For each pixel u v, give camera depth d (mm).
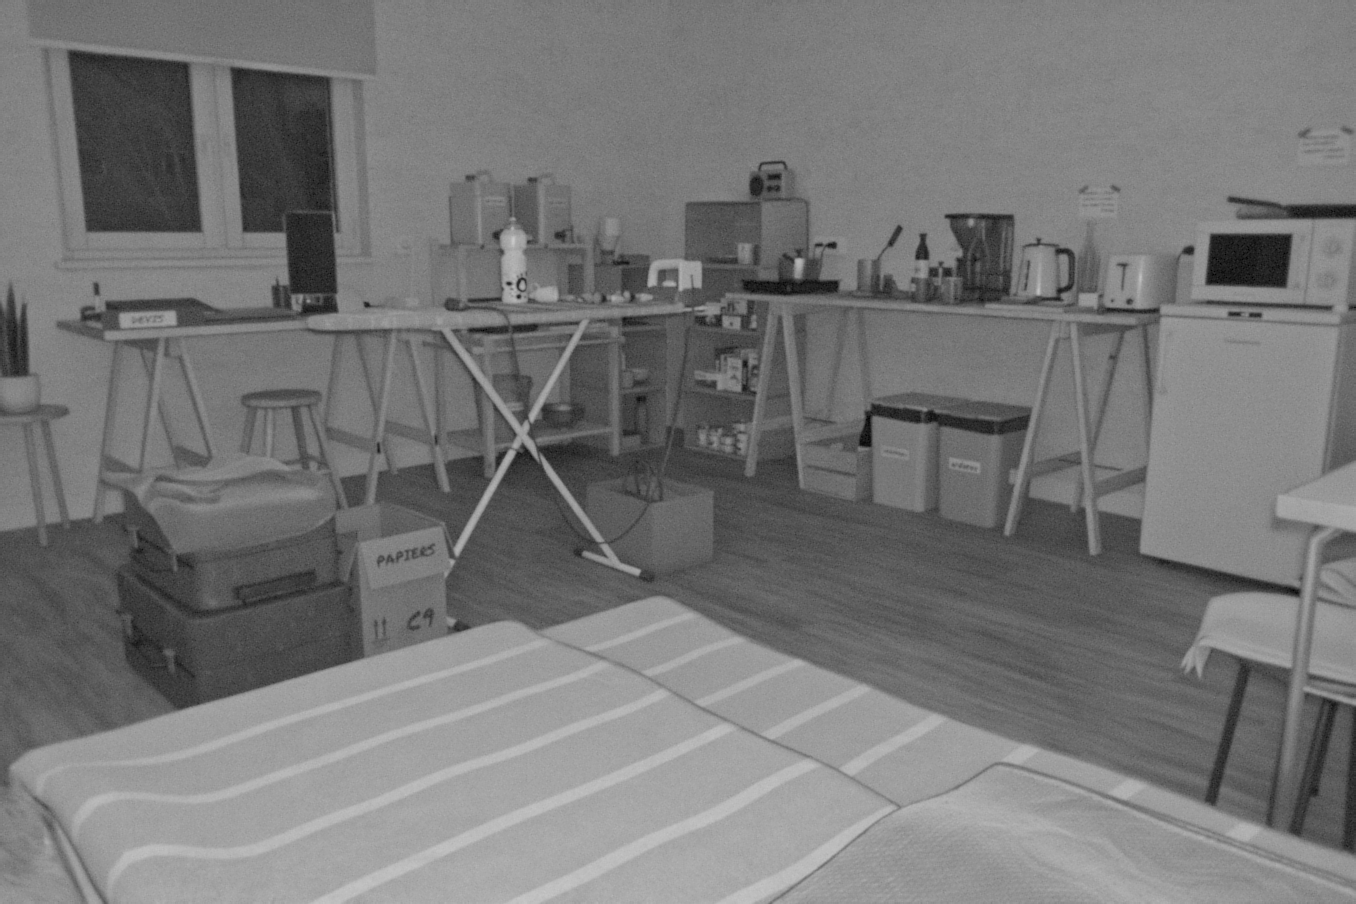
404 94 4661
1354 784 1745
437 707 1296
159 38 3932
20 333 3610
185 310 3599
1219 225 3340
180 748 1189
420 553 2749
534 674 1393
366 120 4562
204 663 2298
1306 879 964
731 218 5364
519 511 4149
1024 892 877
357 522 3000
